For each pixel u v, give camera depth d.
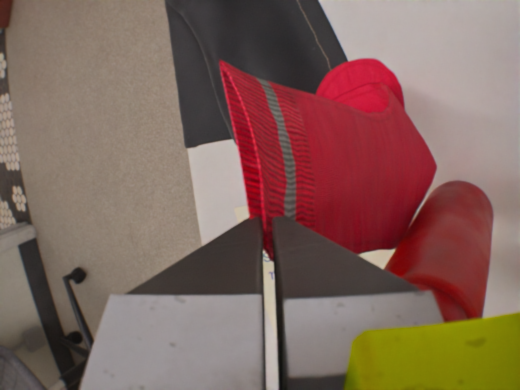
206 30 0.302
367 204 0.197
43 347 1.930
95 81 1.463
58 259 1.869
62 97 1.573
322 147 0.172
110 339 0.056
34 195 1.837
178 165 1.377
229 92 0.144
